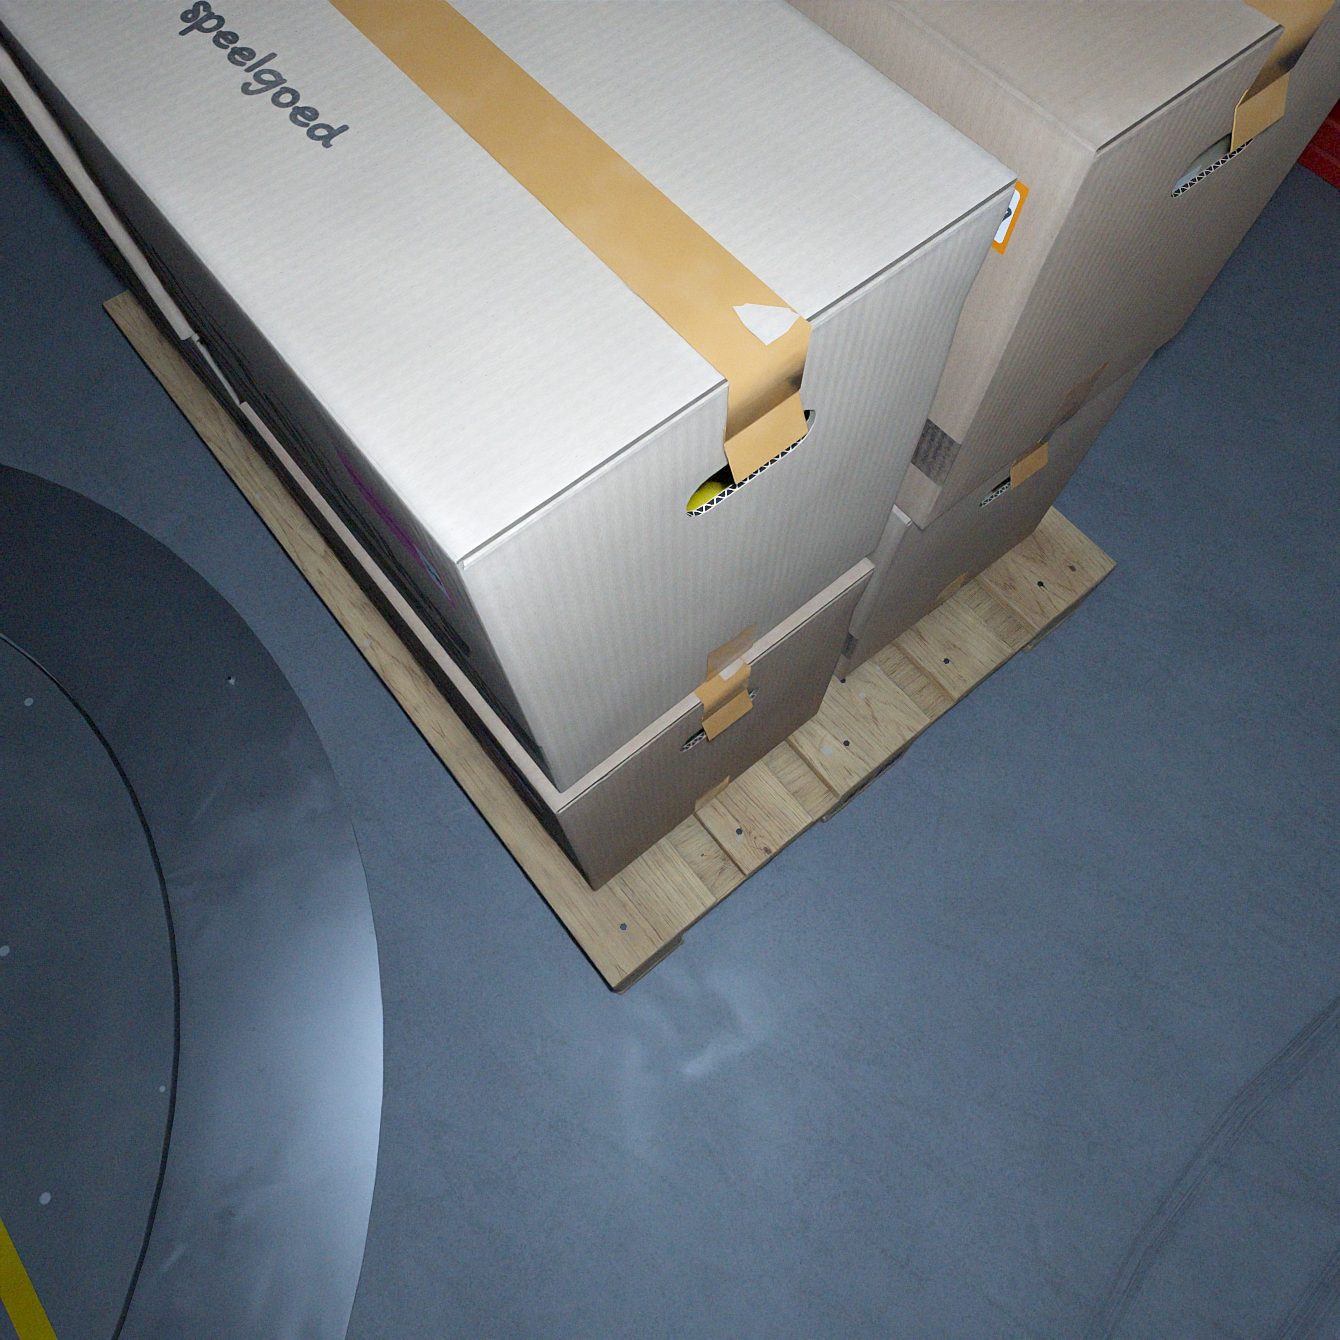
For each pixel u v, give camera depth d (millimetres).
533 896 1174
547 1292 1014
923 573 968
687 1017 1119
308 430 524
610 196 448
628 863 1032
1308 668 1284
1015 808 1213
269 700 1269
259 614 1325
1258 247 1573
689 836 1079
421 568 482
